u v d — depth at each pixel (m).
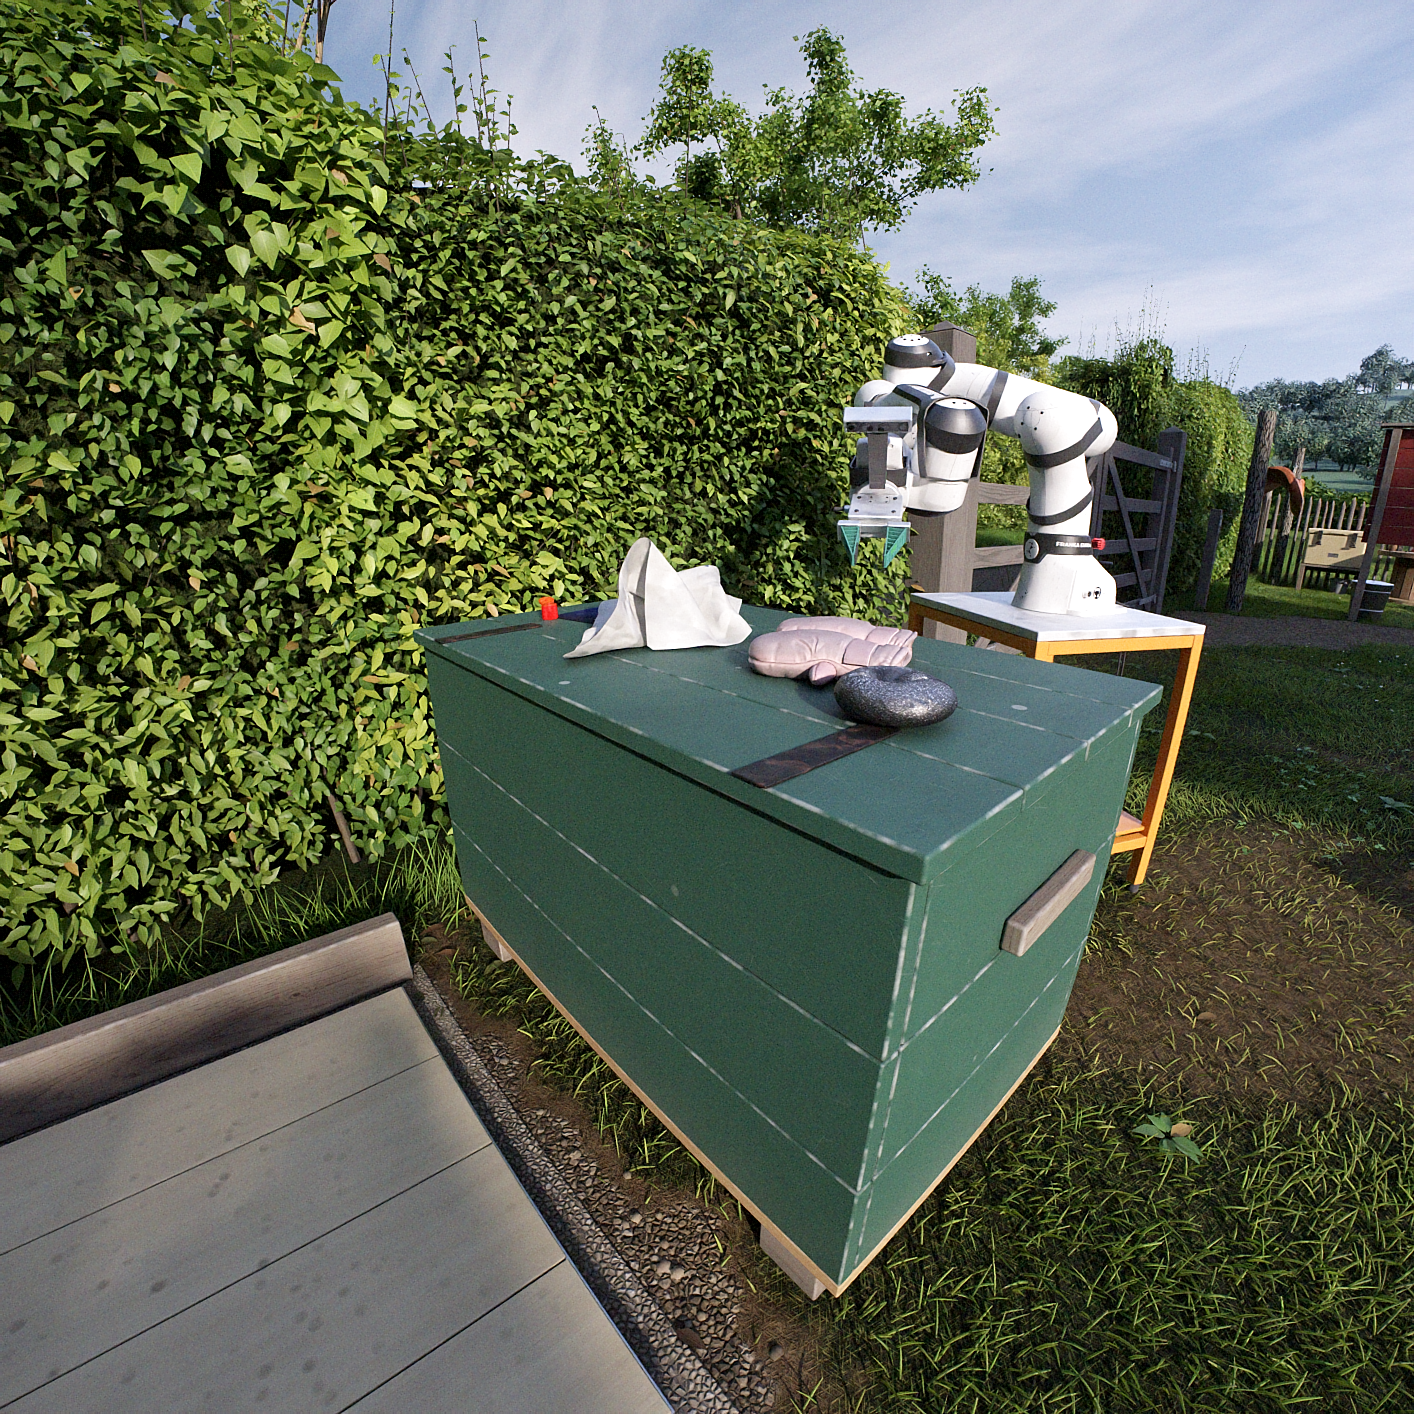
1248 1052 0.793
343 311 0.952
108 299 0.820
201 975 0.993
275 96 0.876
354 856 1.358
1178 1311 0.513
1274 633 3.790
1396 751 1.835
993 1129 0.734
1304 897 1.133
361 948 0.941
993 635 1.052
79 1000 0.912
